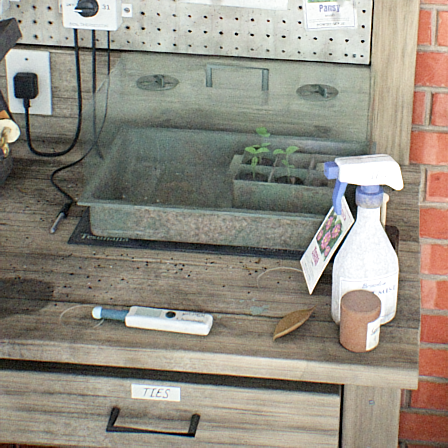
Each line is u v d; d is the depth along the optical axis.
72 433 1.474
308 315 1.446
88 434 1.472
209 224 1.611
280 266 1.585
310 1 1.811
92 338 1.421
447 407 2.121
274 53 1.851
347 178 1.378
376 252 1.424
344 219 1.515
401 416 2.138
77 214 1.705
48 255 1.597
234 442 1.456
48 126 1.925
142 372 1.449
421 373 2.099
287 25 1.831
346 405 1.436
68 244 1.625
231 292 1.522
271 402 1.429
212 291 1.523
